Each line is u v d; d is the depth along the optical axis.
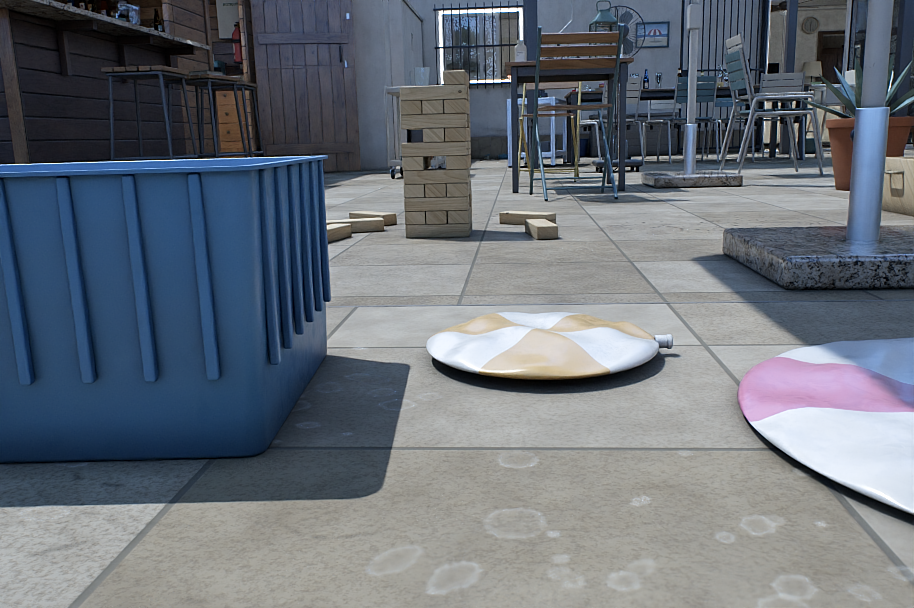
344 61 7.718
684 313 1.384
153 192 0.734
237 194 0.737
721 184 4.425
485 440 0.831
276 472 0.765
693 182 4.434
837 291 1.533
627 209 3.290
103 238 0.745
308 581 0.574
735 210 3.126
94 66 4.852
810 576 0.562
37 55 4.278
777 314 1.357
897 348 1.049
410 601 0.546
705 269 1.817
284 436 0.858
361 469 0.767
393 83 9.366
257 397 0.791
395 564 0.594
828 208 3.102
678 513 0.660
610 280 1.714
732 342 1.187
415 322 1.374
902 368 0.980
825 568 0.572
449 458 0.787
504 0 10.922
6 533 0.659
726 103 9.094
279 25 7.550
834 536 0.616
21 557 0.619
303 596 0.555
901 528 0.626
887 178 2.936
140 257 0.742
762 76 7.324
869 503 0.669
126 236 0.744
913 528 0.625
